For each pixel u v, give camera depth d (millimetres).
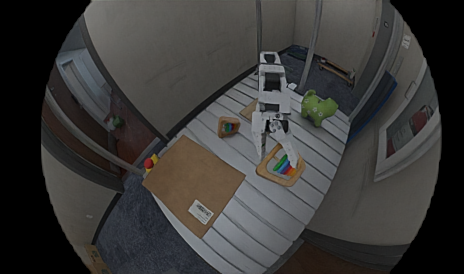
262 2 1007
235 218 336
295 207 333
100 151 217
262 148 255
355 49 1269
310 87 1623
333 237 330
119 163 303
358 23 797
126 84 660
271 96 218
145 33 528
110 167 994
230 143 465
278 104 221
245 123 503
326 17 1212
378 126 458
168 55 818
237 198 378
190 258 725
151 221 901
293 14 1558
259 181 389
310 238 488
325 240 362
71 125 96
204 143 475
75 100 513
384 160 274
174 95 1126
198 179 403
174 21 630
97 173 716
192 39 879
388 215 127
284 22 1578
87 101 1257
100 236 583
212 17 834
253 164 431
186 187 391
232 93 599
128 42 466
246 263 254
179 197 374
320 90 1584
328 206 606
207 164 428
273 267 563
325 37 1590
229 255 273
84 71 933
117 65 504
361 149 594
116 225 796
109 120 1500
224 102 572
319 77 1753
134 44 519
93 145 188
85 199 477
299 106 526
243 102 561
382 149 317
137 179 1142
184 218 336
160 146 1342
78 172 404
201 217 339
